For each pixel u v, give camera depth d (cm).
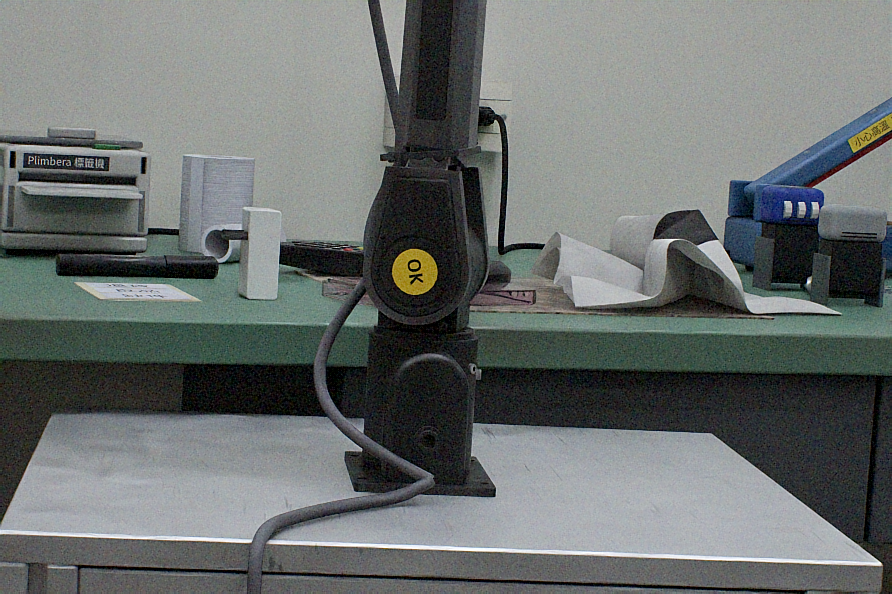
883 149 231.4
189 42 207.1
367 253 122.4
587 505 120.9
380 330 124.8
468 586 108.6
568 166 220.5
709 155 225.2
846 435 162.2
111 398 208.8
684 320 159.5
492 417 153.3
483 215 128.4
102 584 106.7
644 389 156.7
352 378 149.8
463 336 124.5
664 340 152.3
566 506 120.2
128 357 140.7
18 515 109.3
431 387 121.1
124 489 117.5
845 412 161.9
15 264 170.4
